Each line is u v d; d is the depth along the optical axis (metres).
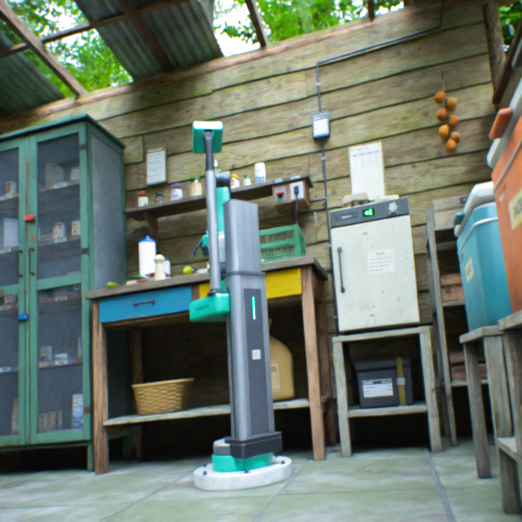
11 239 3.486
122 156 3.854
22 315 3.355
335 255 2.847
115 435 3.421
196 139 2.483
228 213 2.436
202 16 3.612
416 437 3.149
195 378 3.560
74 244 3.351
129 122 3.934
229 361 2.363
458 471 2.112
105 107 4.004
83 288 3.278
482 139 3.232
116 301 3.093
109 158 3.683
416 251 3.261
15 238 3.646
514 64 2.036
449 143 3.209
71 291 3.623
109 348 3.454
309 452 2.976
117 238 3.686
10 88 4.154
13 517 2.108
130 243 3.813
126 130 3.930
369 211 2.822
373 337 2.732
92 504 2.223
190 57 3.969
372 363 2.836
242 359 2.321
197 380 3.558
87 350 3.221
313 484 2.134
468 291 1.886
